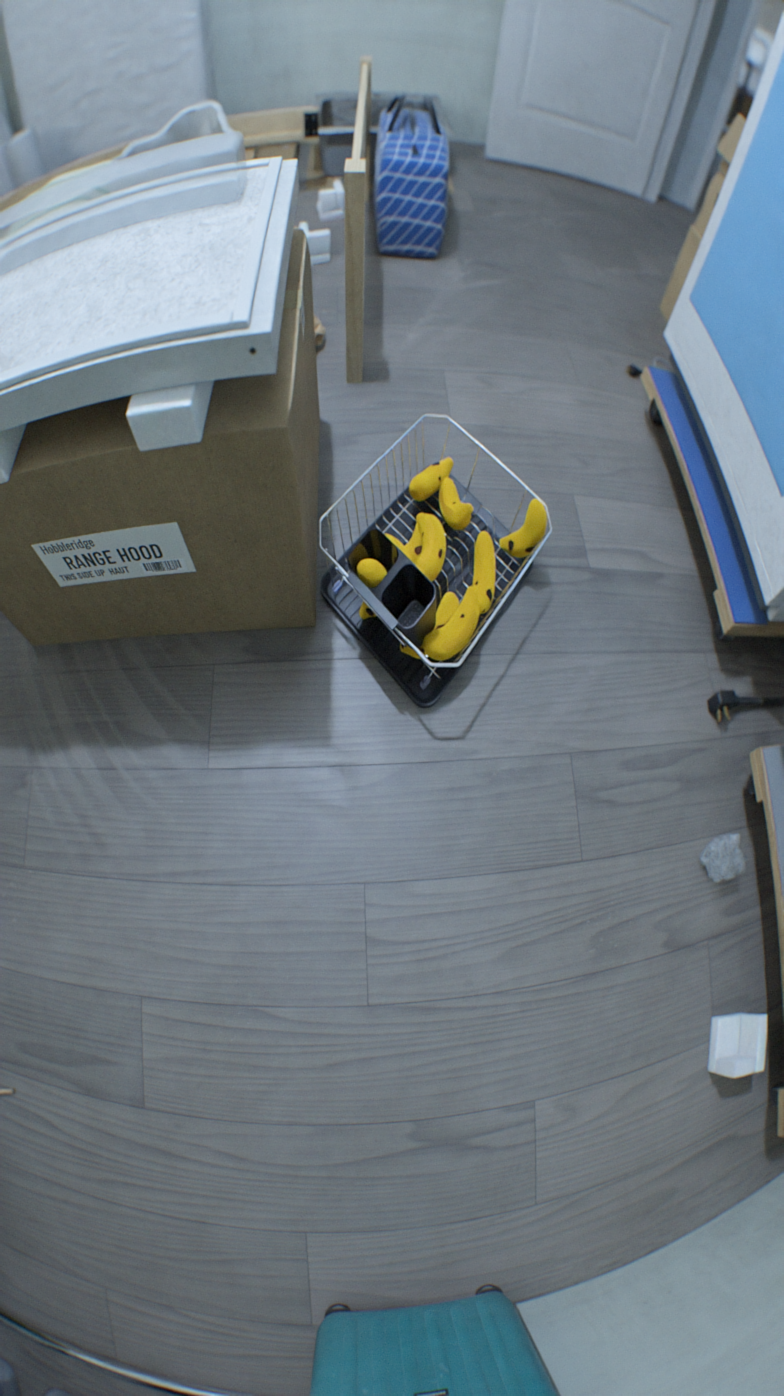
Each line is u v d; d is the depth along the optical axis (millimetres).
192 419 575
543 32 1311
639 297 1545
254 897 881
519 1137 757
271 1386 568
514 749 983
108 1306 591
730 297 806
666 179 1907
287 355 667
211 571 864
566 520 1162
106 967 821
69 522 709
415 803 945
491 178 1788
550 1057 804
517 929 878
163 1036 792
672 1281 551
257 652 1027
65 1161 687
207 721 979
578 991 841
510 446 1227
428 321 1379
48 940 824
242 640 1034
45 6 876
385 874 904
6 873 856
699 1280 517
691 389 1025
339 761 965
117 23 1063
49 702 976
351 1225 701
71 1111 724
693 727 1010
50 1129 704
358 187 842
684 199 1973
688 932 872
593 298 1500
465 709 1005
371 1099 779
